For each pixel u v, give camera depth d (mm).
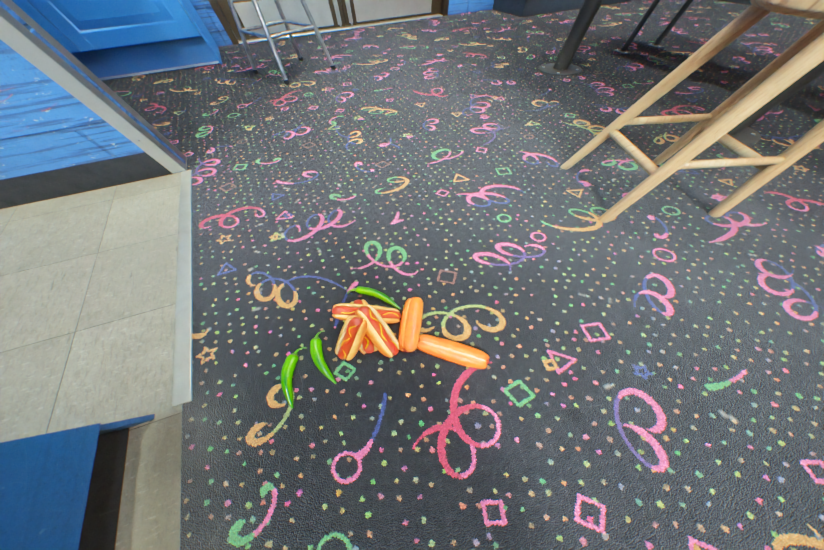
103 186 817
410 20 1955
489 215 683
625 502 348
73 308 563
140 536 347
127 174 807
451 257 605
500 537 333
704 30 1536
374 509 353
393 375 455
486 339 487
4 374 483
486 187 751
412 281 570
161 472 387
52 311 560
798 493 346
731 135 847
